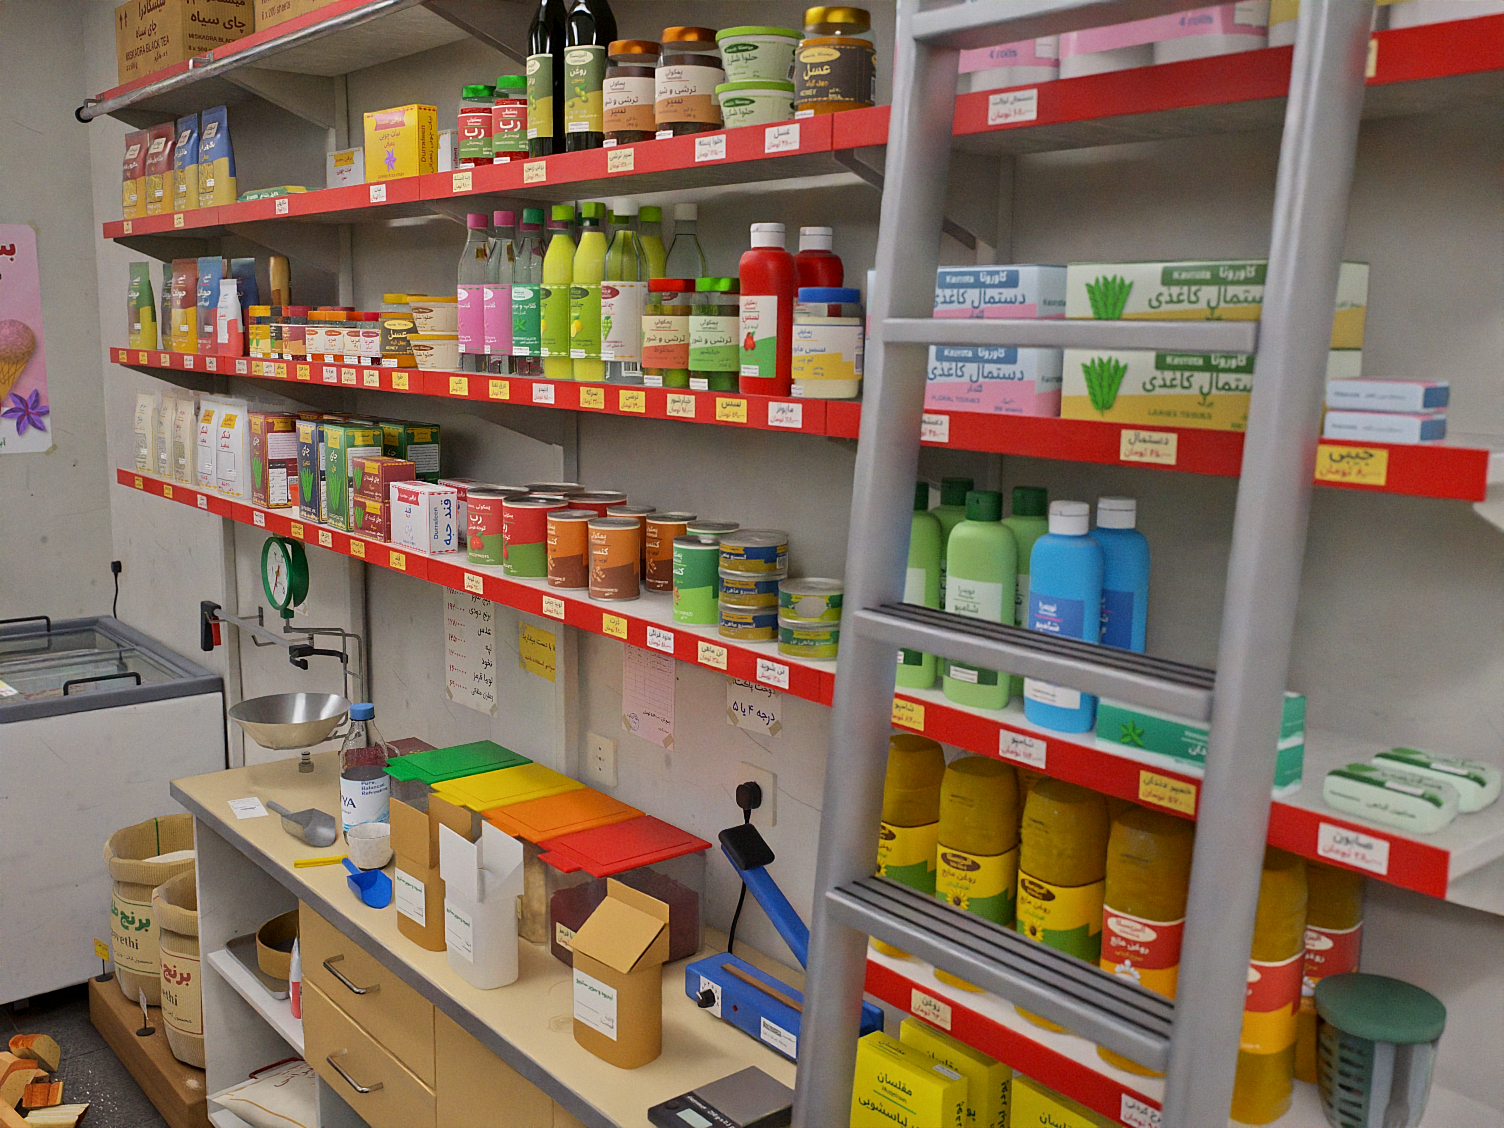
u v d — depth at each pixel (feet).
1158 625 5.189
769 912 6.290
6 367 14.601
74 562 15.271
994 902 4.907
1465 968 4.436
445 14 7.324
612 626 6.297
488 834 7.074
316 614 11.186
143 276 11.307
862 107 5.194
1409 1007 4.050
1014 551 4.751
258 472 9.609
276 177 11.005
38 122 14.491
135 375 14.347
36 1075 10.894
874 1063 5.358
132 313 11.402
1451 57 3.338
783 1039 6.165
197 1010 10.468
